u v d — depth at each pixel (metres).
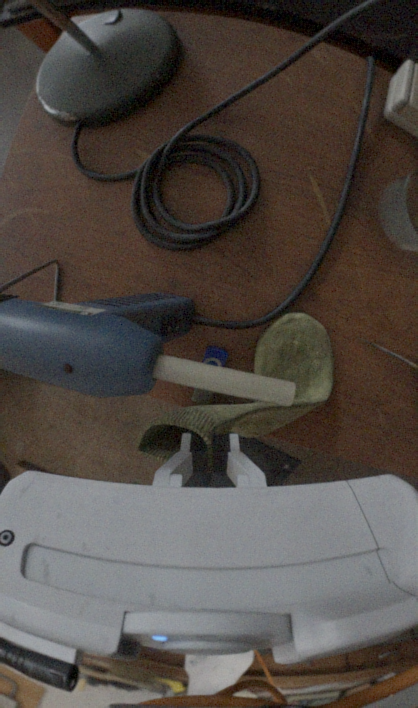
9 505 0.095
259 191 0.193
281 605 0.069
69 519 0.095
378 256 0.201
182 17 0.136
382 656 0.646
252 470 0.132
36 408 1.256
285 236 0.207
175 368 0.113
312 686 0.554
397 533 0.083
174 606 0.070
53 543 0.084
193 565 0.082
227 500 0.107
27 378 1.205
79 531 0.091
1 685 0.497
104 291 0.238
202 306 0.233
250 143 0.184
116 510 0.101
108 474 1.335
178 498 0.108
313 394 0.235
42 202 0.214
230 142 0.180
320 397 0.222
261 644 0.066
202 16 0.135
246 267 0.219
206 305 0.233
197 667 0.423
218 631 0.052
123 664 0.535
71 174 0.204
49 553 0.082
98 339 0.101
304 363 0.233
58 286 0.240
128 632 0.058
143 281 0.232
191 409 0.179
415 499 0.093
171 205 0.208
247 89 0.155
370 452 0.262
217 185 0.199
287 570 0.080
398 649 0.674
